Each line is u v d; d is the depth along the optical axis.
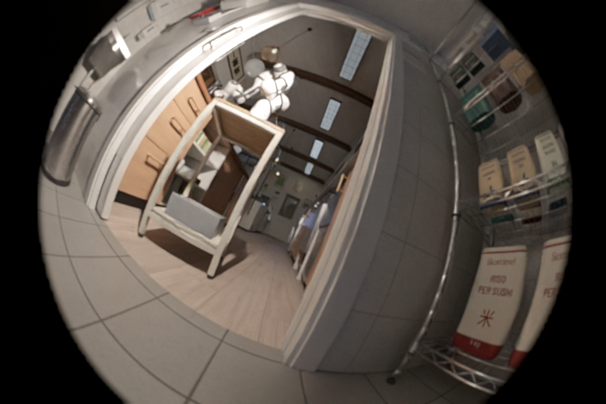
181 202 0.576
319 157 6.349
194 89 0.693
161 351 0.122
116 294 0.141
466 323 0.202
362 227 0.343
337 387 0.209
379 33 0.796
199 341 0.216
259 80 1.023
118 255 0.246
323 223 1.231
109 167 0.307
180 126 0.760
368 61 2.127
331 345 0.281
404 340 0.310
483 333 0.130
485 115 0.299
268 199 6.217
